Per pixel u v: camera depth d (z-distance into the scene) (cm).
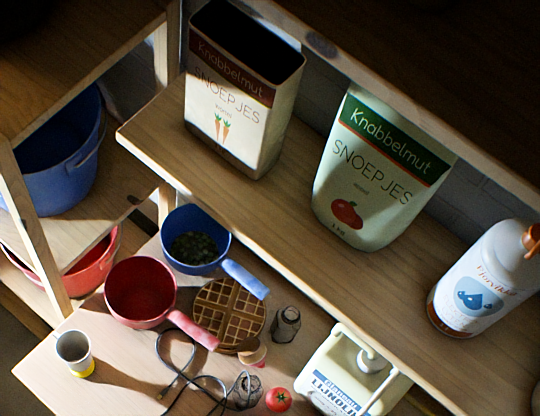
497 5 58.0
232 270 133.6
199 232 145.7
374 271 94.3
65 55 95.2
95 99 123.0
